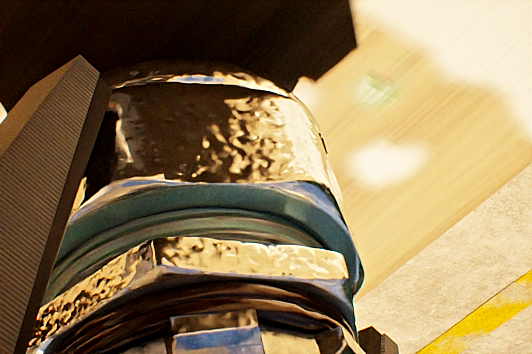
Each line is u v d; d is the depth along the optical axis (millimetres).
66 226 81
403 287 1604
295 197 93
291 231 94
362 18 112
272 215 94
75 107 87
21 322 72
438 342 1752
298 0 108
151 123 92
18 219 76
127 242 90
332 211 96
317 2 109
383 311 1644
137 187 88
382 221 140
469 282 1631
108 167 89
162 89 96
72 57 108
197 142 92
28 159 79
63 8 103
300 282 89
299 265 89
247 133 94
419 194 137
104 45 107
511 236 1559
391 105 123
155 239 86
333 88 119
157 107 94
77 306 88
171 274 85
